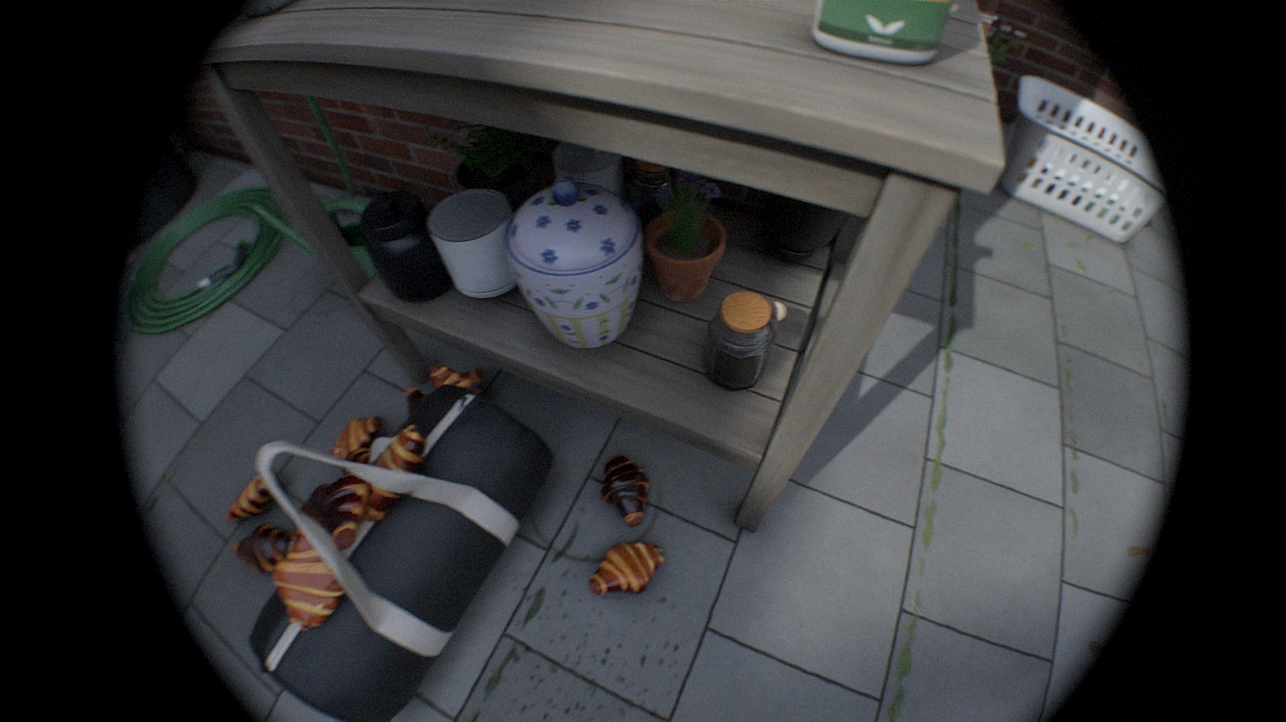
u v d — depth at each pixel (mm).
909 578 772
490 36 314
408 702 621
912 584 766
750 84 259
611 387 658
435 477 652
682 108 269
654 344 700
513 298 759
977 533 809
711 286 766
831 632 730
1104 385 979
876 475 882
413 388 935
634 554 770
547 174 955
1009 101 1600
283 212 1385
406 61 323
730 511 851
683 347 696
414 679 606
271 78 431
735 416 628
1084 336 1062
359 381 1028
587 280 551
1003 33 1438
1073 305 1121
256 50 375
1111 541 775
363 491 577
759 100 248
